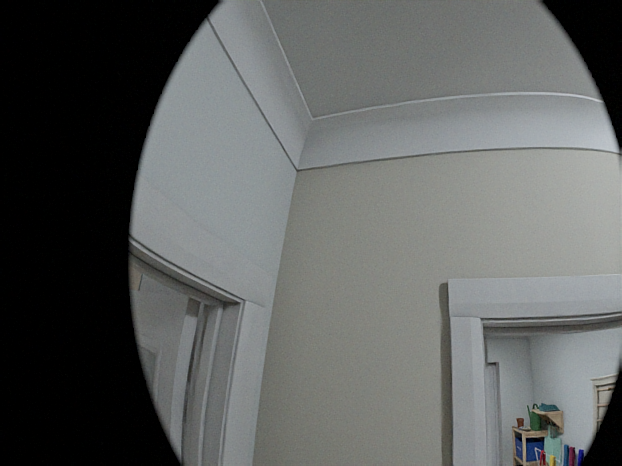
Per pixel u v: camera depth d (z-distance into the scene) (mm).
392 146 669
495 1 399
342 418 490
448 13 435
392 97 608
